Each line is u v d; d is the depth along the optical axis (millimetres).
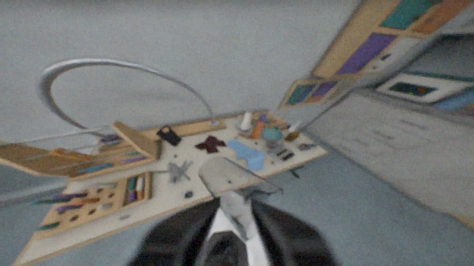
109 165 424
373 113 972
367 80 984
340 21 444
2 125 386
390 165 1002
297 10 366
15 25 232
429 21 450
